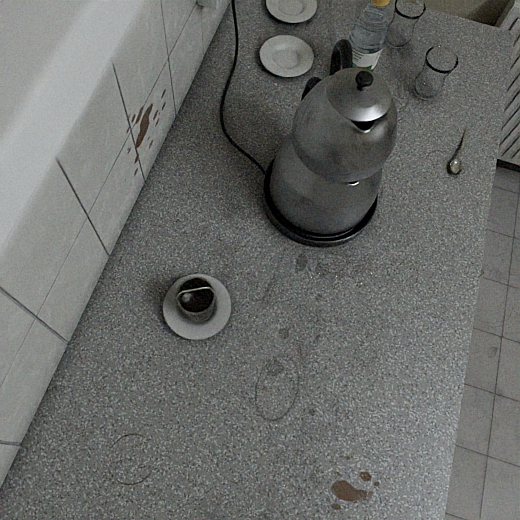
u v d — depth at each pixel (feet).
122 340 2.585
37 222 1.869
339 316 2.699
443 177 3.077
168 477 2.352
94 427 2.417
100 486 2.321
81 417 2.431
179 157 3.027
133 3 0.468
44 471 2.333
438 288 2.793
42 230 1.925
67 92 0.403
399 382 2.581
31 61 0.373
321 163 2.275
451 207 2.998
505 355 5.736
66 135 0.423
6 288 1.800
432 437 2.486
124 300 2.667
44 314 2.173
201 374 2.541
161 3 2.373
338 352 2.623
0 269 1.724
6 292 1.821
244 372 2.557
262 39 3.426
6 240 0.383
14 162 0.362
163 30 2.488
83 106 0.436
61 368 2.514
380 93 2.132
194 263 2.769
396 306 2.738
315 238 2.798
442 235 2.922
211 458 2.393
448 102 3.305
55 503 2.285
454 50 3.486
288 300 2.717
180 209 2.892
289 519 2.312
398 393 2.559
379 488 2.384
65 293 2.320
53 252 2.071
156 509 2.298
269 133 3.131
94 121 2.067
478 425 5.421
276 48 3.360
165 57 2.630
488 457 5.301
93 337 2.583
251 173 3.012
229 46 3.386
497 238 6.312
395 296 2.760
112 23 0.440
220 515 2.303
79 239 2.286
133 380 2.511
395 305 2.740
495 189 6.591
